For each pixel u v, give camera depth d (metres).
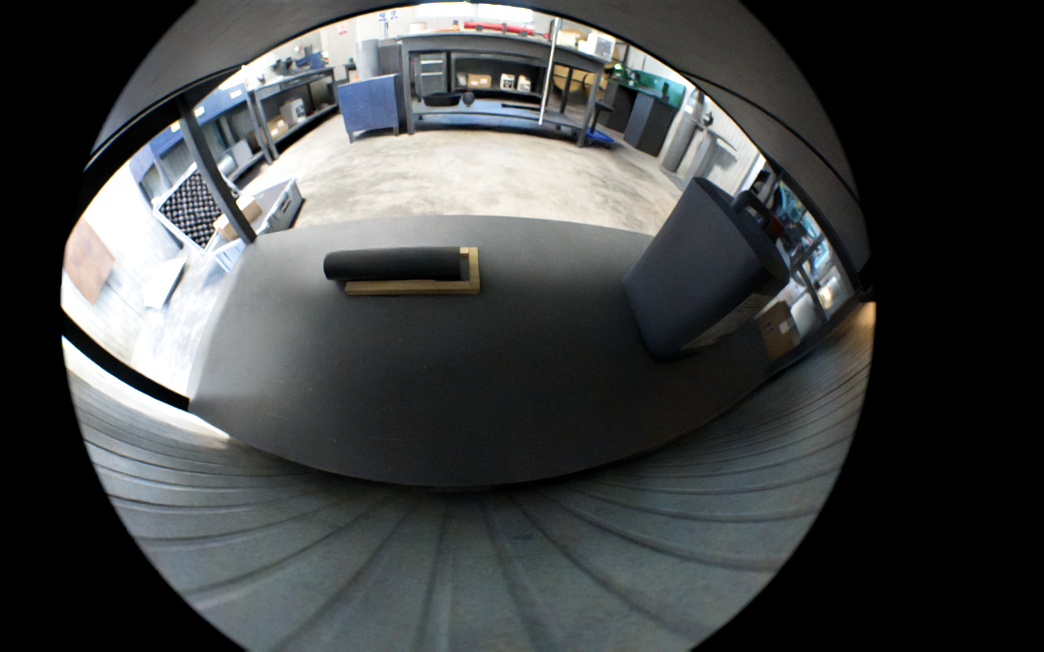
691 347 0.341
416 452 0.314
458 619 0.052
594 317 0.457
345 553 0.116
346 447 0.306
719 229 0.206
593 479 0.378
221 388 0.314
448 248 0.455
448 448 0.320
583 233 0.607
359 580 0.080
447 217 0.610
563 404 0.361
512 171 1.197
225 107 0.652
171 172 0.563
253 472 0.243
